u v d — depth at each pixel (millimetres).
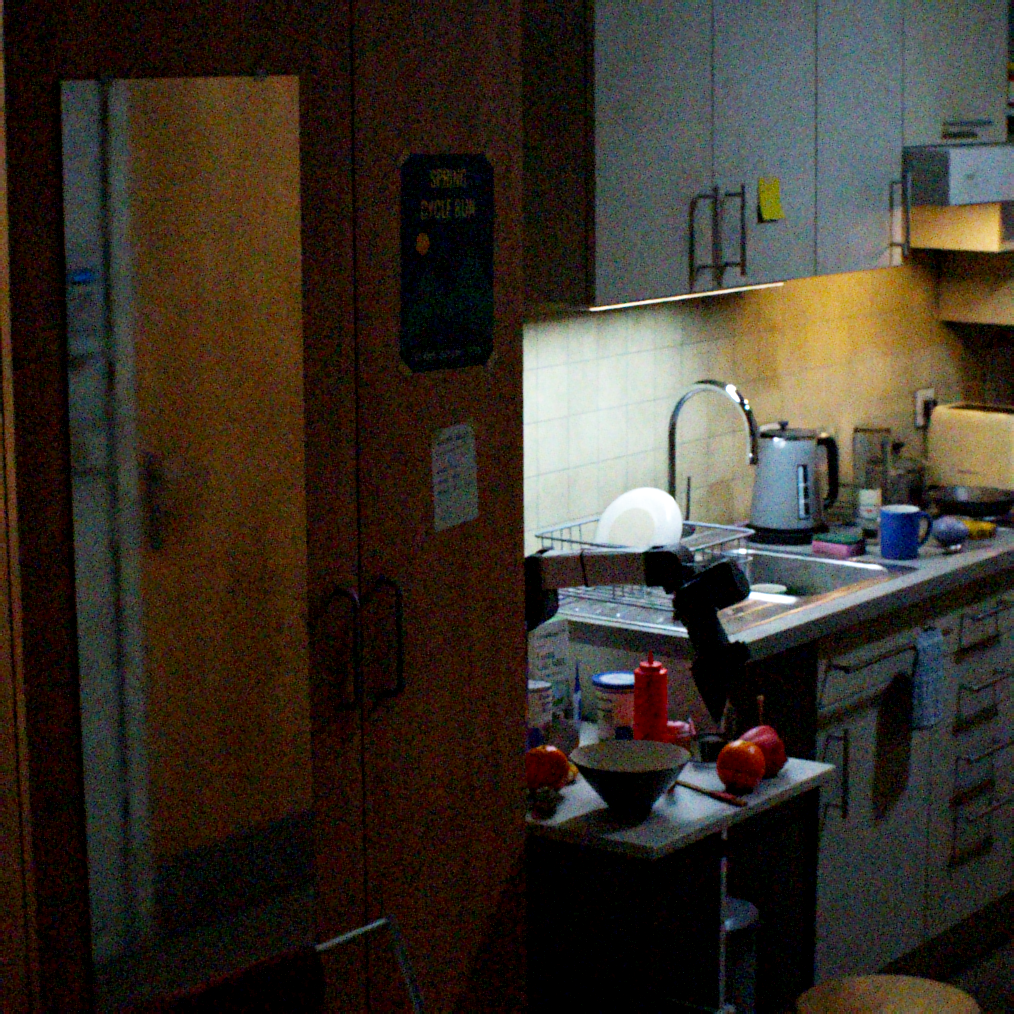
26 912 3057
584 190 4378
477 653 3706
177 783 3217
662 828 3860
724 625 4482
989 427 5700
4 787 3044
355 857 3525
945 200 5193
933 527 5163
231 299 3214
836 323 5684
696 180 4618
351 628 3472
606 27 4348
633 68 4425
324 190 3342
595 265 4389
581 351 4902
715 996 4441
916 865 5003
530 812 3951
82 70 2974
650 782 3875
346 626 3463
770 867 4719
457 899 3724
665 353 5138
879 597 4697
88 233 3004
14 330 2930
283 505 3331
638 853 3782
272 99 3238
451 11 3517
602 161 4376
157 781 3188
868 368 5822
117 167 3031
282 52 3250
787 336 5517
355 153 3384
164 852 3209
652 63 4470
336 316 3386
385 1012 3612
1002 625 5211
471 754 3718
